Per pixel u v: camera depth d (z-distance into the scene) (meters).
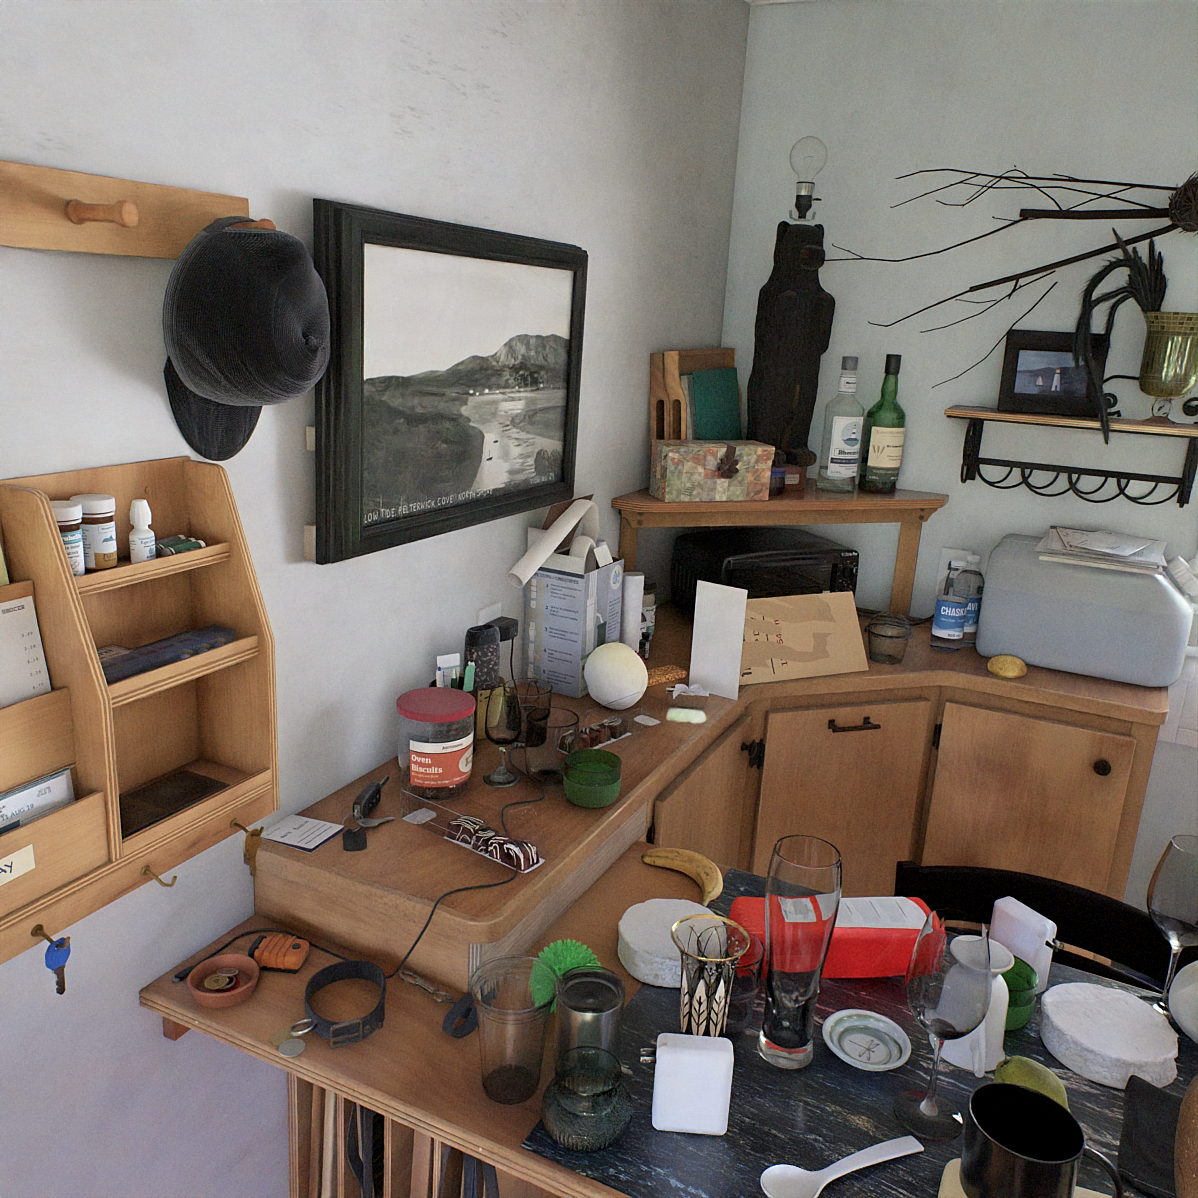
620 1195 1.006
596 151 1.894
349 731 1.532
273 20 1.193
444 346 1.496
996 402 2.369
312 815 1.450
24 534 0.985
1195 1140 0.850
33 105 0.966
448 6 1.461
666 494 2.175
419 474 1.497
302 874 1.333
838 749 2.145
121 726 1.159
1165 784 2.394
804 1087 1.155
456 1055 1.174
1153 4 2.090
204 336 1.089
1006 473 2.392
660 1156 1.052
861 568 2.587
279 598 1.354
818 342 2.333
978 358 2.365
